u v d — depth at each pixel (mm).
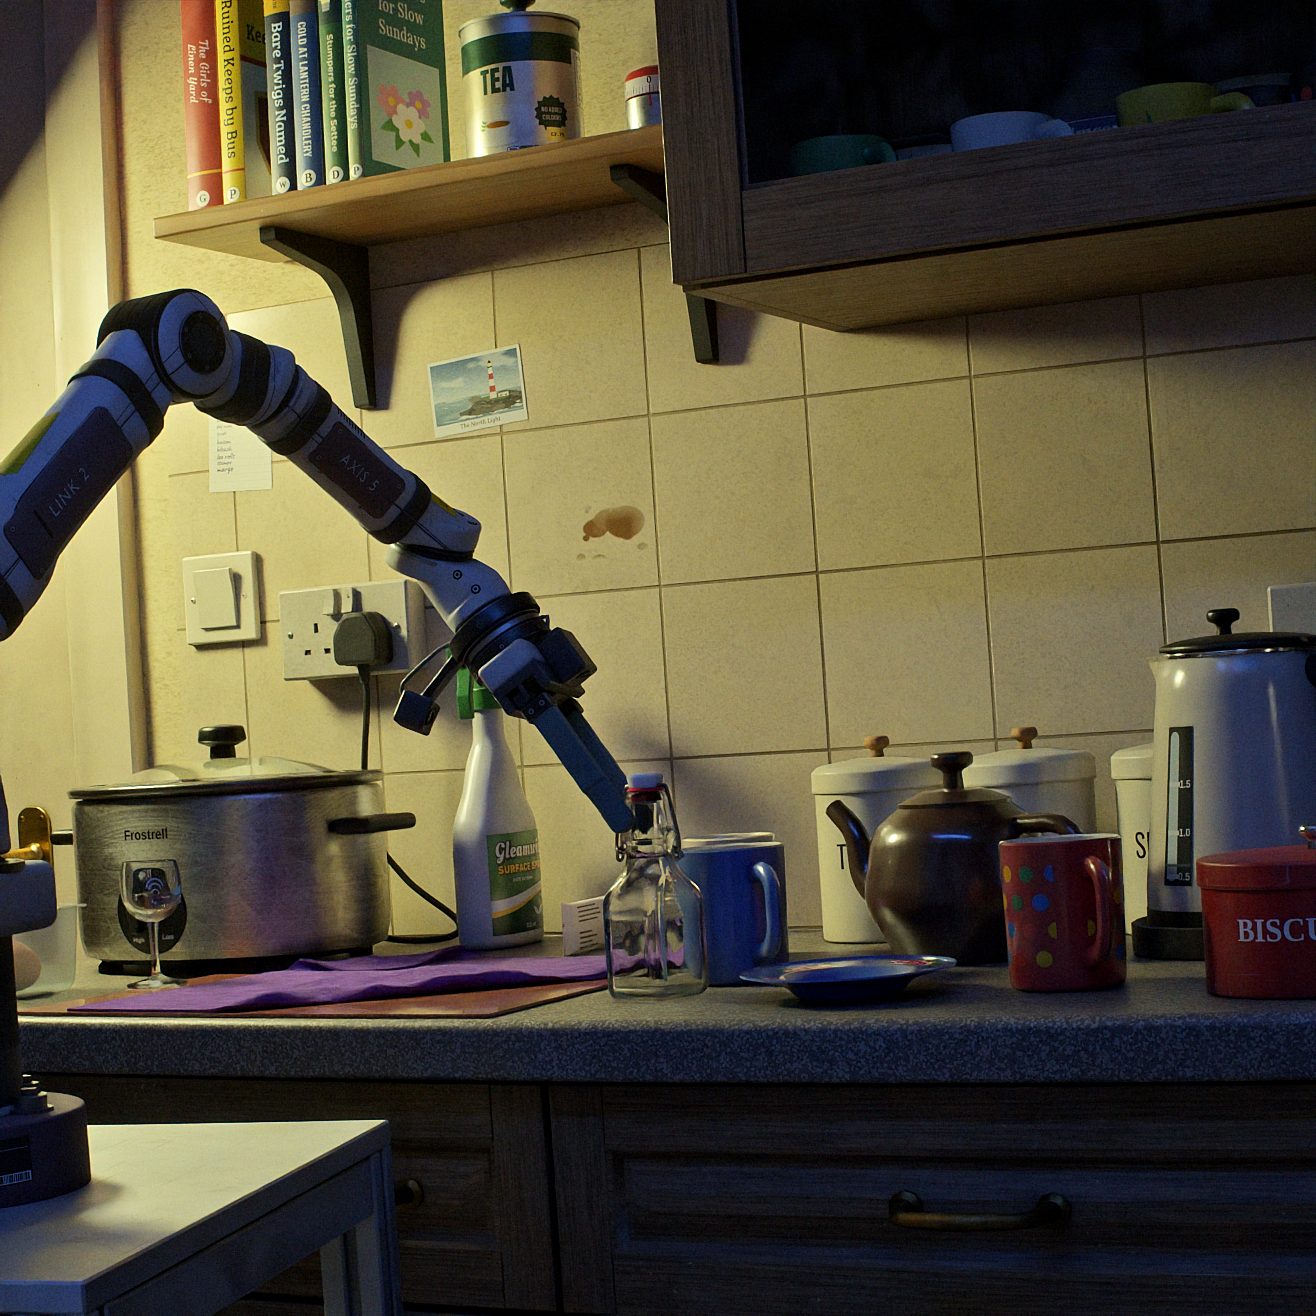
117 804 2193
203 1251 1338
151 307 1614
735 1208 1649
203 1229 1333
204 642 2531
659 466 2317
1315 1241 1487
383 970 2081
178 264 2561
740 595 2282
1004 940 1861
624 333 2332
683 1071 1643
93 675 2587
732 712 2286
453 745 2414
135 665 2572
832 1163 1626
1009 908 1676
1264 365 2073
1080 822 2034
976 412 2184
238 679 2523
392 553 1838
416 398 2431
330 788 2191
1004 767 2026
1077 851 1649
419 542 1820
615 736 2338
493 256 2399
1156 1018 1508
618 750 2337
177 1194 1410
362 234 2387
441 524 1821
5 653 2664
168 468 2561
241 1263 1386
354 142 2268
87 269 2586
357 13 2270
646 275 2322
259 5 2358
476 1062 1711
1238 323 2083
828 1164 1628
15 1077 1449
